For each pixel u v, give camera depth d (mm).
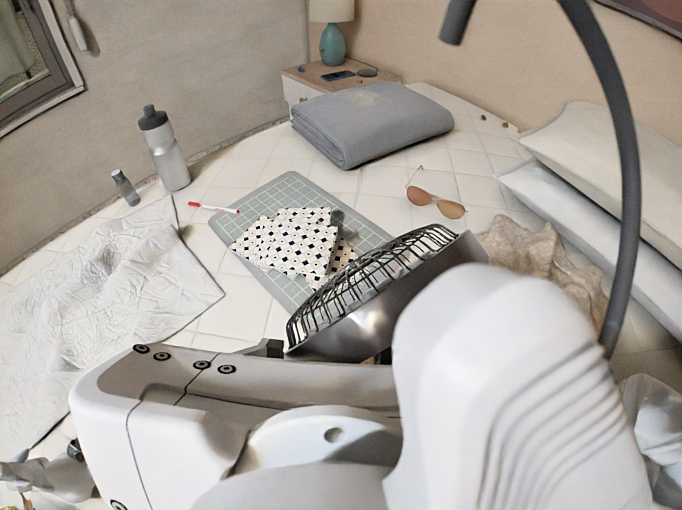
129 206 599
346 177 660
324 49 1182
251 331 430
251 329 433
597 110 471
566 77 690
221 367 114
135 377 91
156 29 980
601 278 460
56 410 297
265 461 71
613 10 468
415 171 682
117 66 971
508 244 526
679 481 202
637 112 574
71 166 1084
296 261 447
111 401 64
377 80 1144
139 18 893
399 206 605
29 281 450
